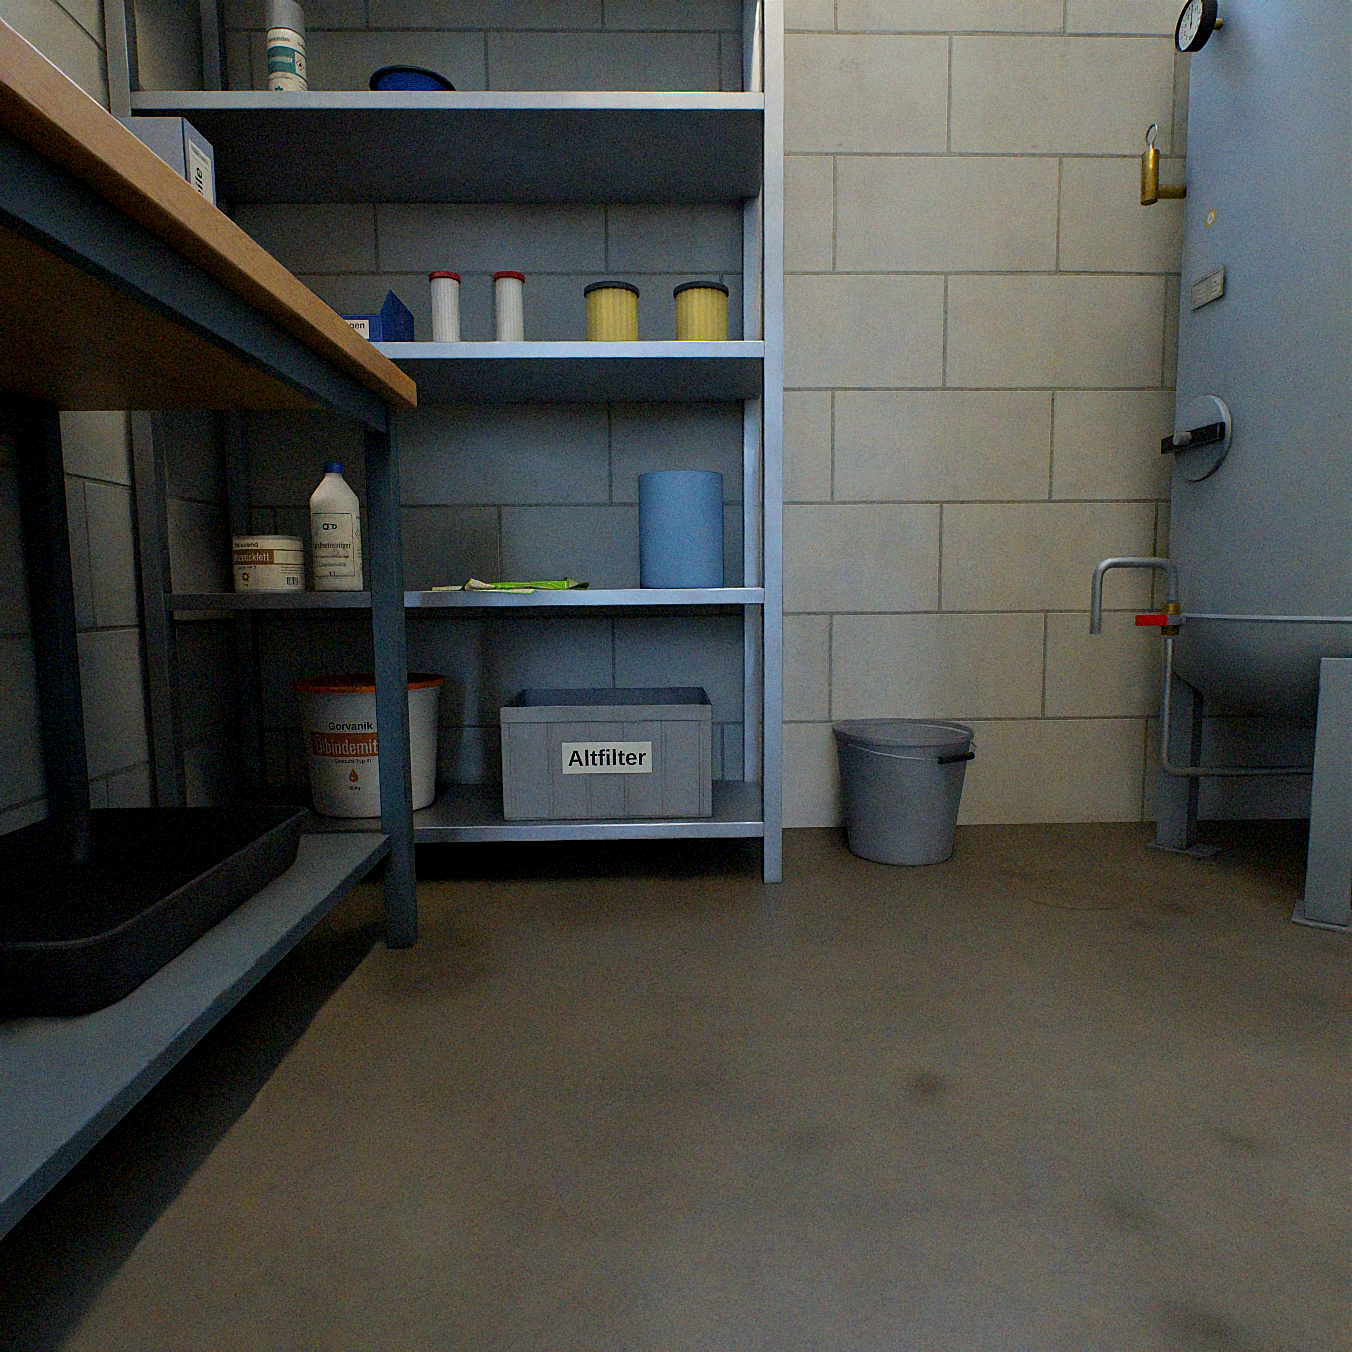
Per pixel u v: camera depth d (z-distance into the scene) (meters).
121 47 1.481
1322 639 1.401
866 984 1.237
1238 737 2.063
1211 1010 1.149
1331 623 1.391
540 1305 0.684
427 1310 0.680
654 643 2.002
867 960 1.317
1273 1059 1.028
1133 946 1.357
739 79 1.882
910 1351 0.639
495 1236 0.759
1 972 0.759
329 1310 0.681
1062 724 2.048
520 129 1.579
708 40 1.871
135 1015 0.777
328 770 1.694
